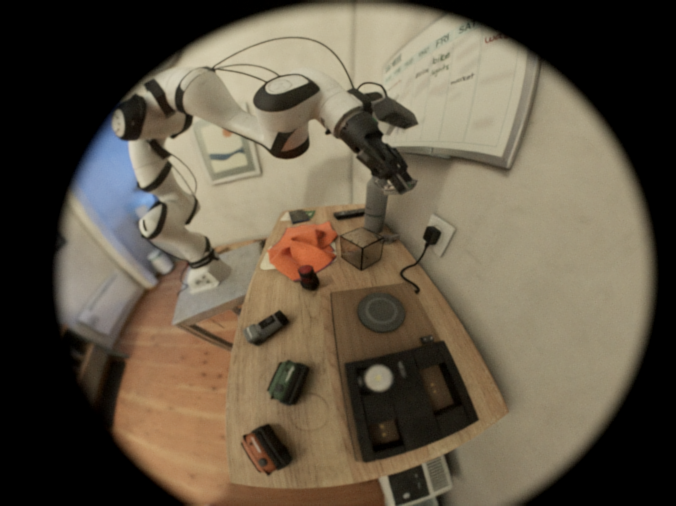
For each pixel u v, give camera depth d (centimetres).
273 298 30.0
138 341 73.1
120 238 78.4
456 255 28.1
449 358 18.3
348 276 35.3
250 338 20.4
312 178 97.1
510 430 12.7
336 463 10.9
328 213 63.6
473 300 25.1
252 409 15.0
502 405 14.4
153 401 44.4
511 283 17.3
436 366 19.5
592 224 5.8
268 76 37.0
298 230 50.1
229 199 90.4
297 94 12.8
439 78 13.0
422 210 35.9
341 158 90.0
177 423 41.6
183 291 48.2
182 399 55.2
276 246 43.4
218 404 61.1
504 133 10.6
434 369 19.2
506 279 18.1
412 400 14.6
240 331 24.0
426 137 24.4
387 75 24.1
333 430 14.3
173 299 116.6
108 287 60.9
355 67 40.2
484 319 22.7
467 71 8.3
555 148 6.4
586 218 6.3
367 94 15.5
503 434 13.6
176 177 61.7
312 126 69.2
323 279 34.4
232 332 100.7
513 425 12.6
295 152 25.3
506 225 16.5
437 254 32.8
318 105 16.3
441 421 12.3
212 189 80.0
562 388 7.8
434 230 29.7
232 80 31.6
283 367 17.6
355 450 11.6
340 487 35.4
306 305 29.1
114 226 67.6
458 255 27.5
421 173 32.0
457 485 17.4
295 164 86.3
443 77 12.2
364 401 14.7
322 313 27.9
